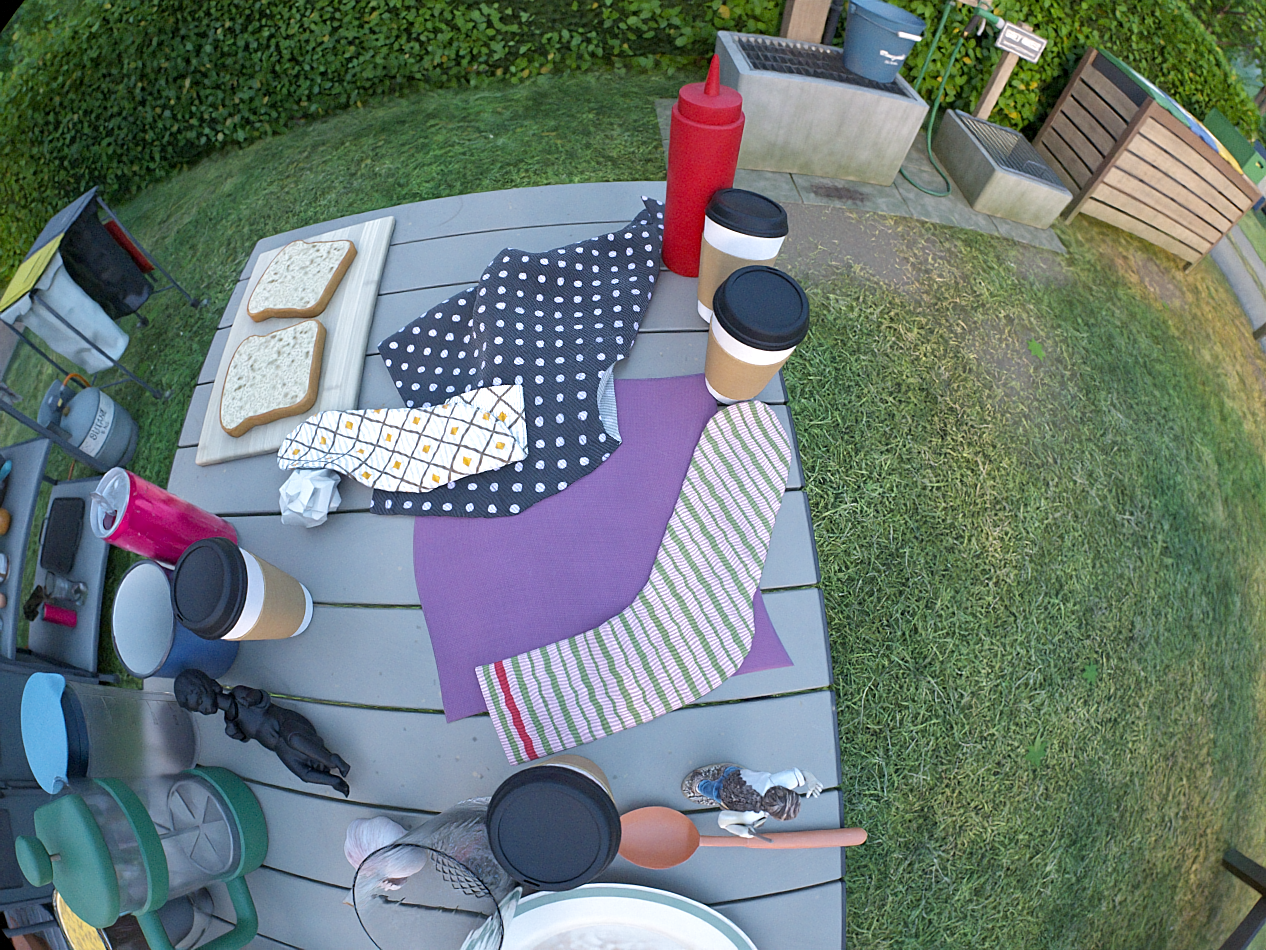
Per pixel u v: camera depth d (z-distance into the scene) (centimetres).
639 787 28.8
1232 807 70.8
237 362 36.8
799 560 34.8
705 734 30.2
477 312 38.0
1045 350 134.5
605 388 38.9
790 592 34.0
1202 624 97.5
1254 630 97.1
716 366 34.5
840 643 99.6
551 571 33.8
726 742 30.1
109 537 20.0
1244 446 127.7
